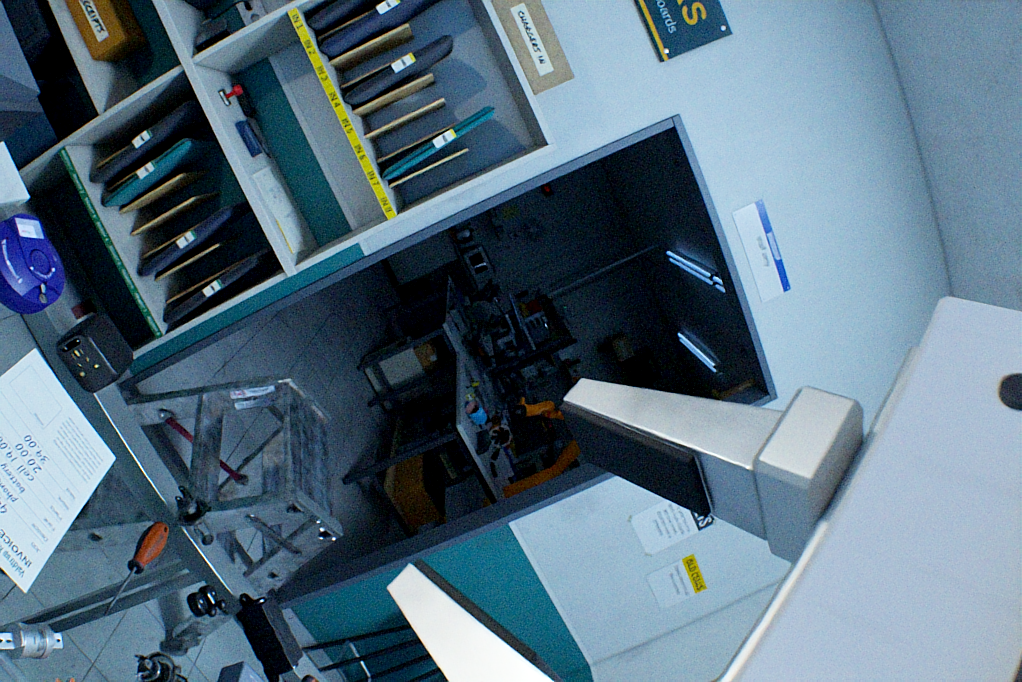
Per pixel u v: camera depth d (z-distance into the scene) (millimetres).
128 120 1655
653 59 1894
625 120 1939
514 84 1717
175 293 1845
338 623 2360
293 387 1683
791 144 1992
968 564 64
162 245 1726
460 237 7731
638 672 2362
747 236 2061
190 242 1665
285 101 1849
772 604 83
